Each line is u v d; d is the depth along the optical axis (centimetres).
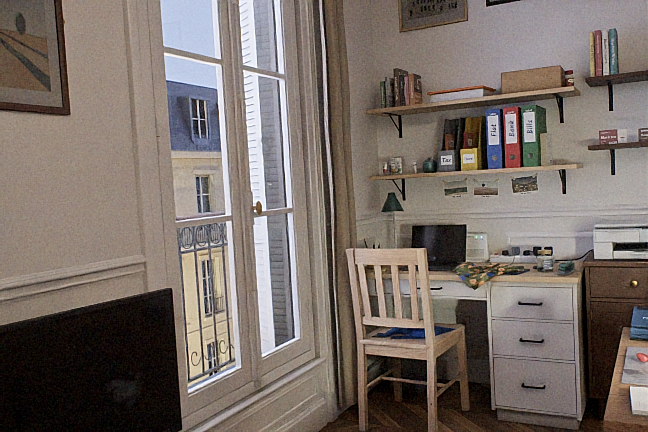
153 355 179.8
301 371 301.2
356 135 368.0
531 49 347.4
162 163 227.9
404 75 365.0
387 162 393.1
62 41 185.0
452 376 381.8
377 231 391.6
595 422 306.3
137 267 210.2
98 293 196.5
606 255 299.5
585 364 315.6
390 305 389.7
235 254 266.6
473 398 348.6
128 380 172.5
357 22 373.3
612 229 299.7
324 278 325.3
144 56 216.0
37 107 177.0
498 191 361.7
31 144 176.8
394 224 379.7
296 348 307.7
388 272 338.2
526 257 343.2
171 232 231.1
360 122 373.4
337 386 338.3
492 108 359.9
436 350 298.8
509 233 360.0
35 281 174.2
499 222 362.9
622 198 331.3
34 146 177.7
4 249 168.7
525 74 327.1
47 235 180.7
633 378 146.1
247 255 270.5
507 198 359.7
